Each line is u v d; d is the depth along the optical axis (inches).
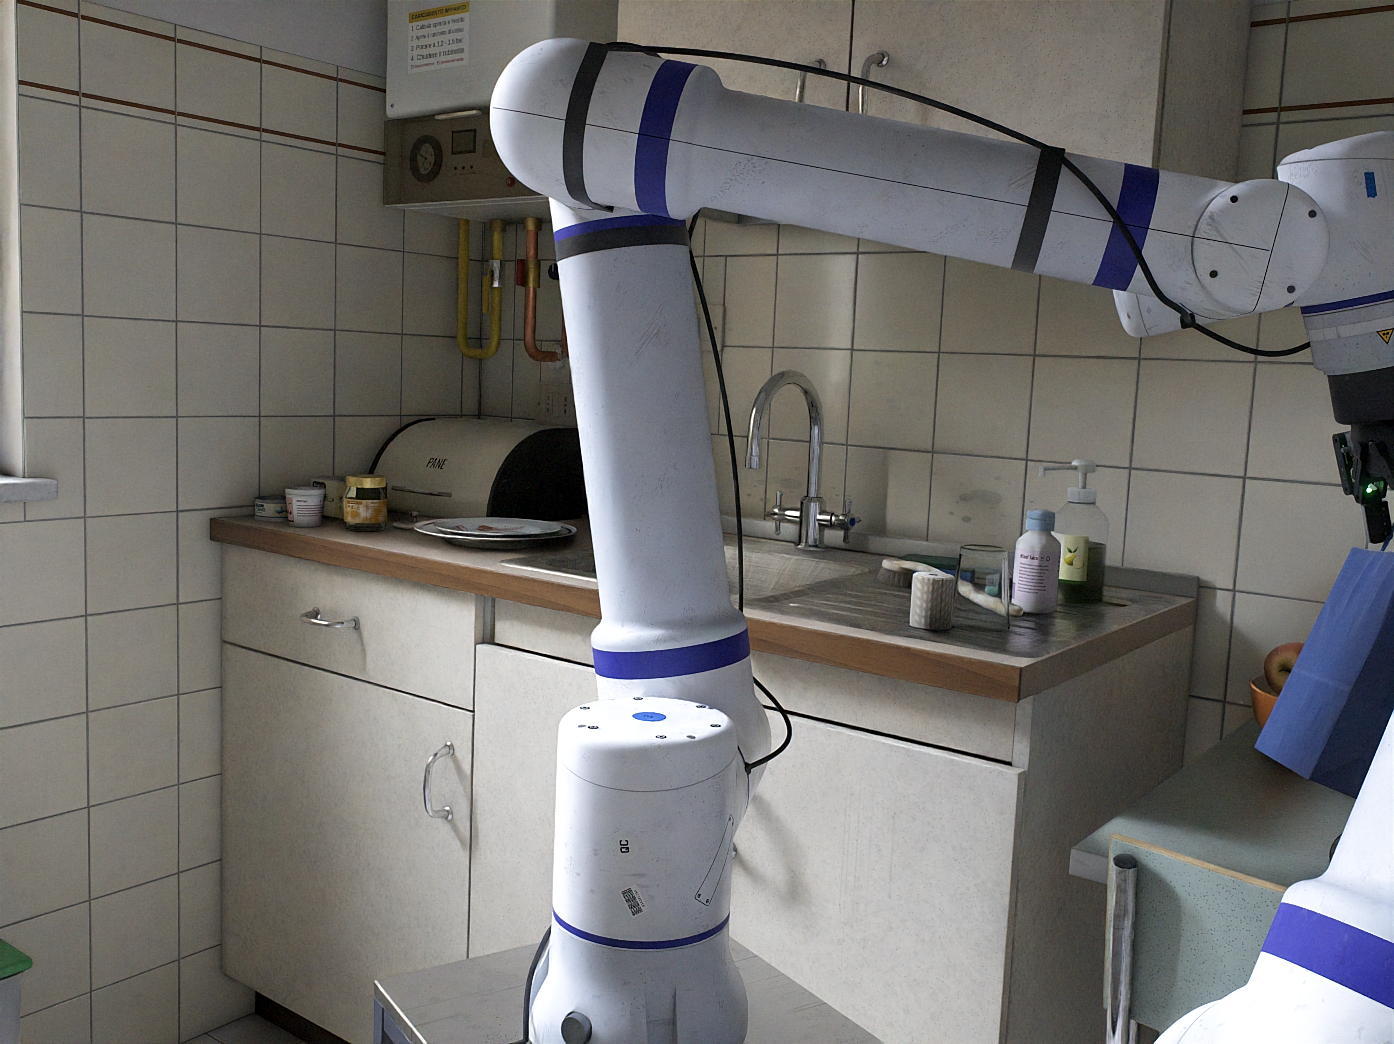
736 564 79.73
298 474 88.92
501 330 99.64
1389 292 42.95
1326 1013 23.21
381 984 47.72
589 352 48.18
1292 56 64.45
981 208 39.85
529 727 68.16
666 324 47.91
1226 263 38.24
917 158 40.11
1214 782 56.07
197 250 81.21
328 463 90.81
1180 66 57.64
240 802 85.16
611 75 41.42
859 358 80.60
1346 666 44.89
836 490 82.26
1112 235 39.19
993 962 52.64
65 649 77.11
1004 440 75.10
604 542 49.13
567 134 41.58
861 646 54.50
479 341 100.96
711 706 48.36
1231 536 67.74
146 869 82.86
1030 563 61.99
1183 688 68.38
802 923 58.29
